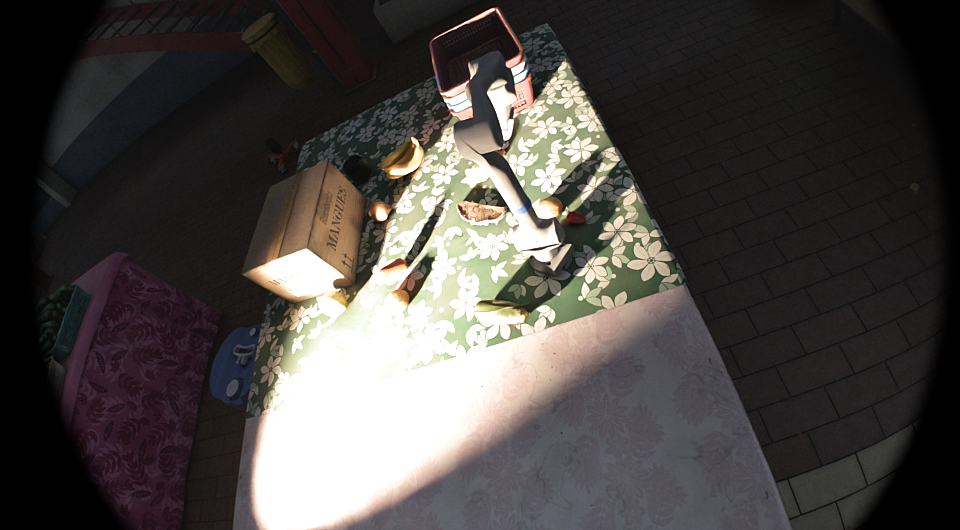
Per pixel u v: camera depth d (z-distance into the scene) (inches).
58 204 302.30
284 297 52.11
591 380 33.51
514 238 38.02
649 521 26.53
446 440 35.57
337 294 47.93
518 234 37.83
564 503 29.32
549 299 39.00
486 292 42.32
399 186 58.12
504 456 32.93
